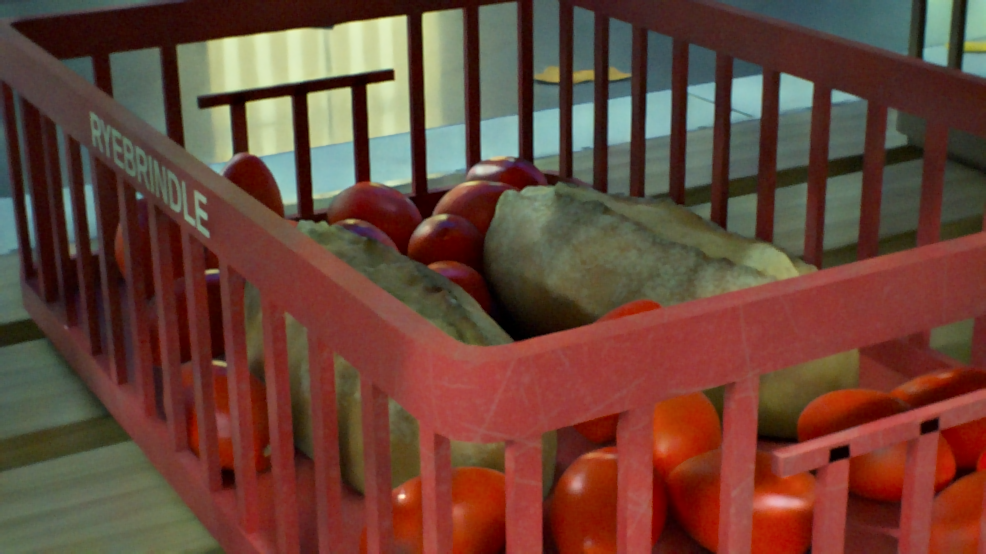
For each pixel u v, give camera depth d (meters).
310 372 0.627
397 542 0.694
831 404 0.790
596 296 0.894
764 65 0.985
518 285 0.945
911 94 0.881
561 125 1.204
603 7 1.125
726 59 1.019
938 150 0.873
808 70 0.951
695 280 0.859
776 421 0.841
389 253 0.881
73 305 0.955
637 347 0.545
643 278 0.878
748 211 1.243
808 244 0.982
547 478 0.765
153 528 0.809
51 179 0.926
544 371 0.529
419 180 1.178
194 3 1.053
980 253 0.612
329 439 0.630
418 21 1.140
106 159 0.816
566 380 0.534
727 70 1.022
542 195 0.965
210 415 0.759
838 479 0.613
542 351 0.526
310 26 1.100
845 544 0.757
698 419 0.779
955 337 1.016
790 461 0.598
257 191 1.068
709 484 0.727
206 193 0.692
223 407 0.806
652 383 0.553
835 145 1.401
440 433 0.535
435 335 0.540
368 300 0.569
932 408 0.632
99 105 0.814
